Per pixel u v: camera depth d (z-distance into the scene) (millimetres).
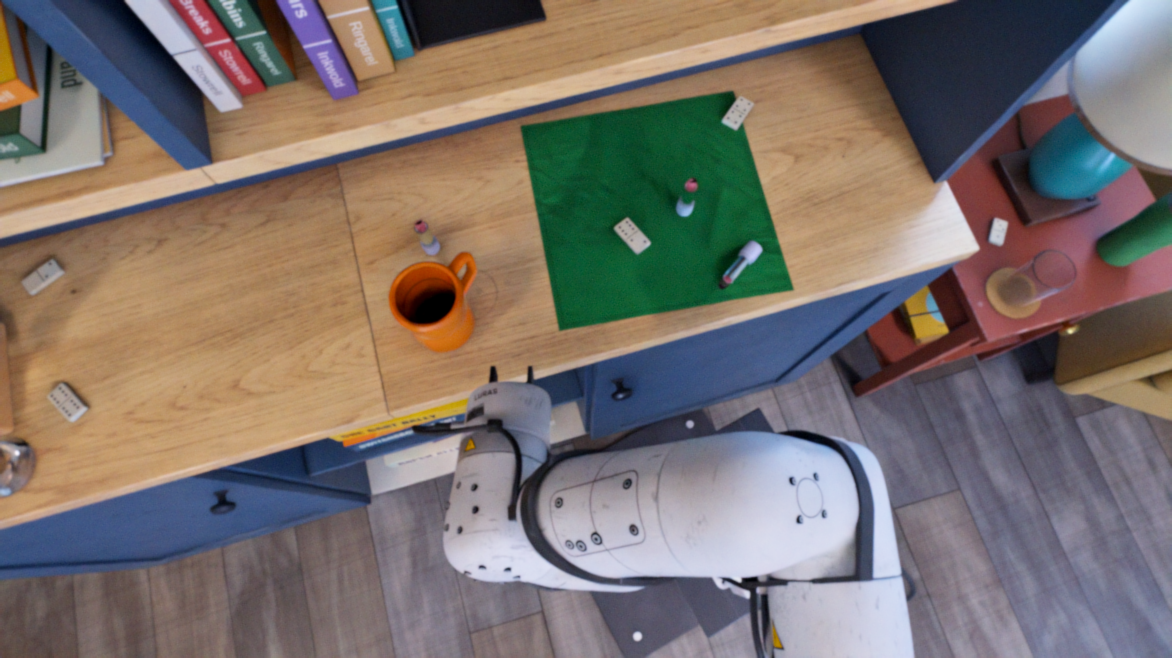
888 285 905
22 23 446
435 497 1603
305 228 858
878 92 913
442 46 480
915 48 836
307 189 874
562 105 904
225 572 1558
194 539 1322
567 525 396
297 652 1507
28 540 921
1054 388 1674
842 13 490
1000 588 1540
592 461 412
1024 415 1654
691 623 1510
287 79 468
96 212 464
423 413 1060
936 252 845
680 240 850
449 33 478
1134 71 845
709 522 327
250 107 466
